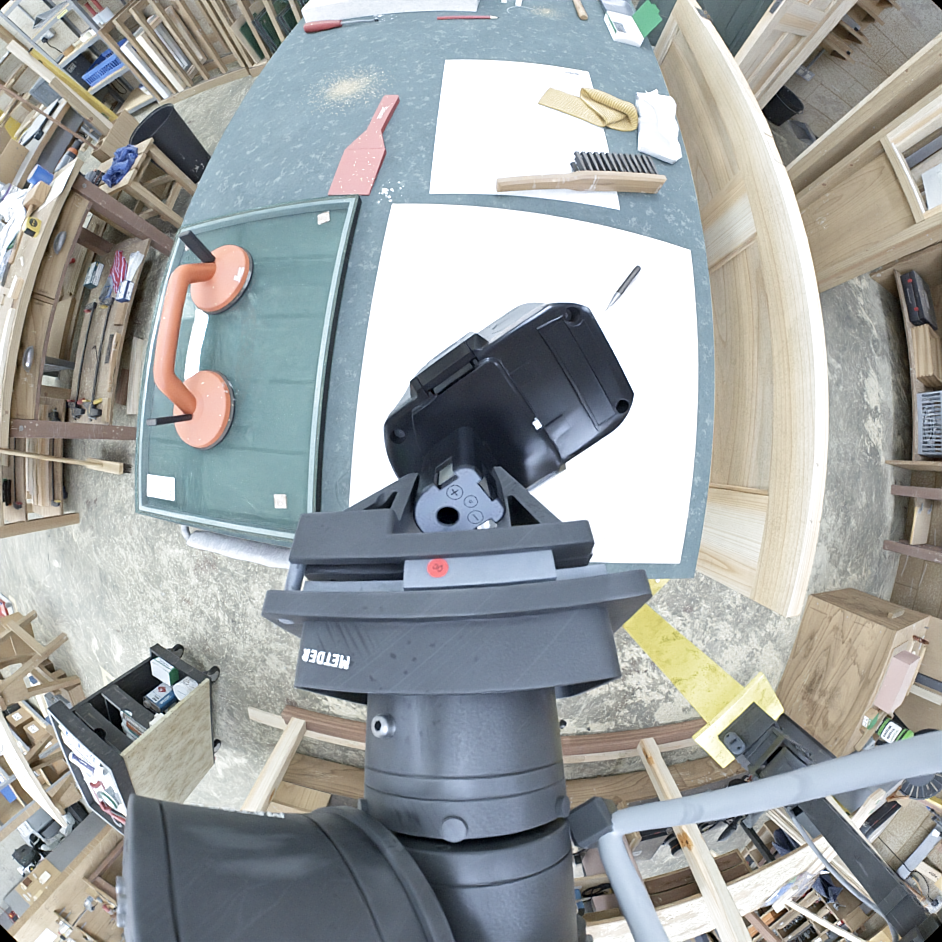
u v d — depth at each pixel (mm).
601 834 53
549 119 415
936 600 949
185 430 385
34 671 1095
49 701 1117
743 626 1337
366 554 90
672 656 681
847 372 1290
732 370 666
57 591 1316
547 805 57
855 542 1329
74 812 1273
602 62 407
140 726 773
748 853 1373
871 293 1268
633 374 433
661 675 1341
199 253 338
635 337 431
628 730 1353
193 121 1198
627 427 436
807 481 431
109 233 1227
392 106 401
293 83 405
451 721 66
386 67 407
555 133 416
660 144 409
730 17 691
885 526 1328
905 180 419
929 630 910
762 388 567
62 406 1143
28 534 1300
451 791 55
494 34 402
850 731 772
